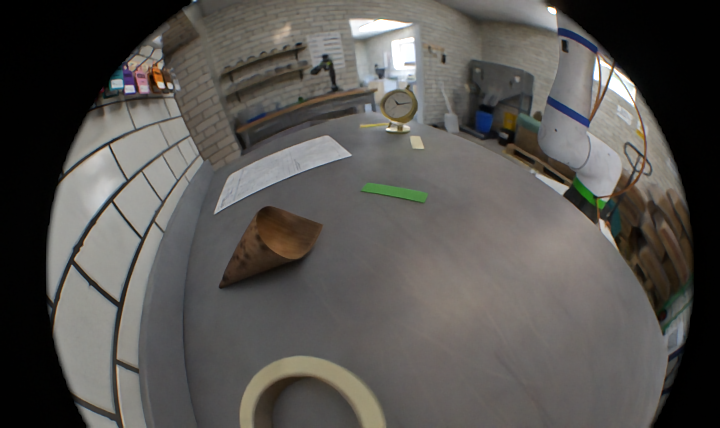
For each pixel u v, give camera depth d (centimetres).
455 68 199.3
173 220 21.5
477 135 252.2
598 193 25.6
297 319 16.4
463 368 12.6
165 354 11.6
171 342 13.4
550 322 12.9
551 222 19.8
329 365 11.7
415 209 22.9
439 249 19.1
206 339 15.7
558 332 12.2
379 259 19.1
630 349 7.1
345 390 10.7
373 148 35.5
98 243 6.1
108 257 7.8
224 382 13.1
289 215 20.9
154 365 9.3
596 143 17.7
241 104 138.0
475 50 167.1
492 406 10.4
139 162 13.6
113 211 8.7
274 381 11.1
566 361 10.5
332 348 14.7
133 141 10.5
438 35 138.1
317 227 22.4
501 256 17.7
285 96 159.0
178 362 12.9
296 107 138.6
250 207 28.5
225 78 100.8
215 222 28.3
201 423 10.3
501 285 15.9
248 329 16.2
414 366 13.3
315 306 17.0
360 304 16.7
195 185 32.5
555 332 12.3
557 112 19.8
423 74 199.2
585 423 6.0
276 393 12.2
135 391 6.2
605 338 9.8
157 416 6.1
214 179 44.0
